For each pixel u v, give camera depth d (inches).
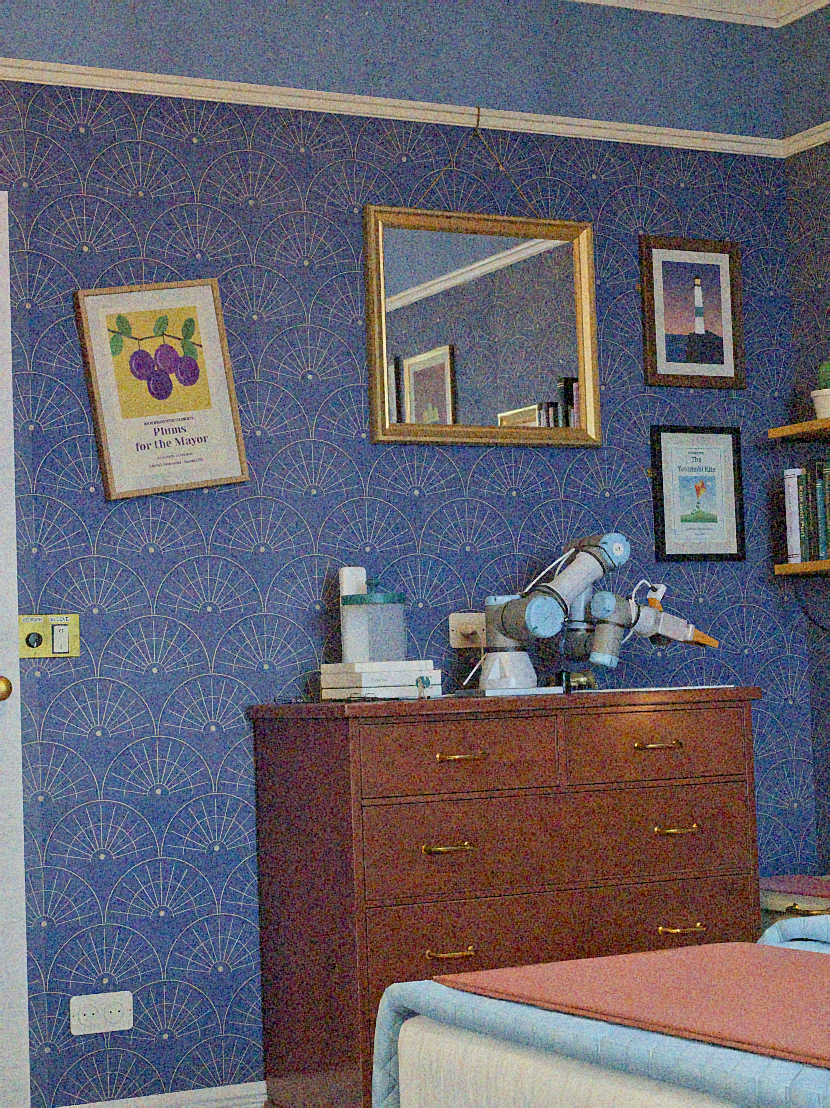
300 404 190.33
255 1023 184.17
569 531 202.44
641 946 179.36
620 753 179.74
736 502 210.79
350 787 167.99
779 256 216.34
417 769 170.76
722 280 212.30
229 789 184.59
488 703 173.20
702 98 213.32
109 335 181.21
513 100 203.00
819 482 201.53
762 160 216.20
